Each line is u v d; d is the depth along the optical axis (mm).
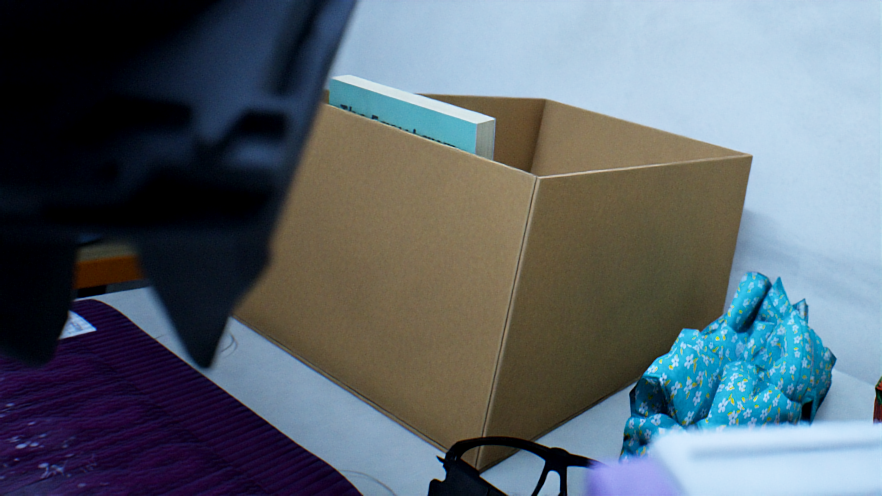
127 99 118
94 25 118
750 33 988
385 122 631
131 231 120
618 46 1099
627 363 693
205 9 131
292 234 660
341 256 626
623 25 1101
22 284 158
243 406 527
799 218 913
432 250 579
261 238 129
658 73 1055
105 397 509
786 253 914
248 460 474
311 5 165
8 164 111
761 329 712
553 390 594
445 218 578
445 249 573
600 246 624
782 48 961
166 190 127
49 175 111
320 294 632
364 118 639
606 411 650
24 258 157
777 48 964
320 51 151
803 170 920
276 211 133
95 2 115
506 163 995
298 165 143
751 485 133
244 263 132
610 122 990
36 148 113
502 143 983
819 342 740
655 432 536
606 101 1095
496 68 1223
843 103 907
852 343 856
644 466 136
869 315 851
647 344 723
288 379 601
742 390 595
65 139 114
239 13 133
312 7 165
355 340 604
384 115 631
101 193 112
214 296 142
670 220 727
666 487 131
